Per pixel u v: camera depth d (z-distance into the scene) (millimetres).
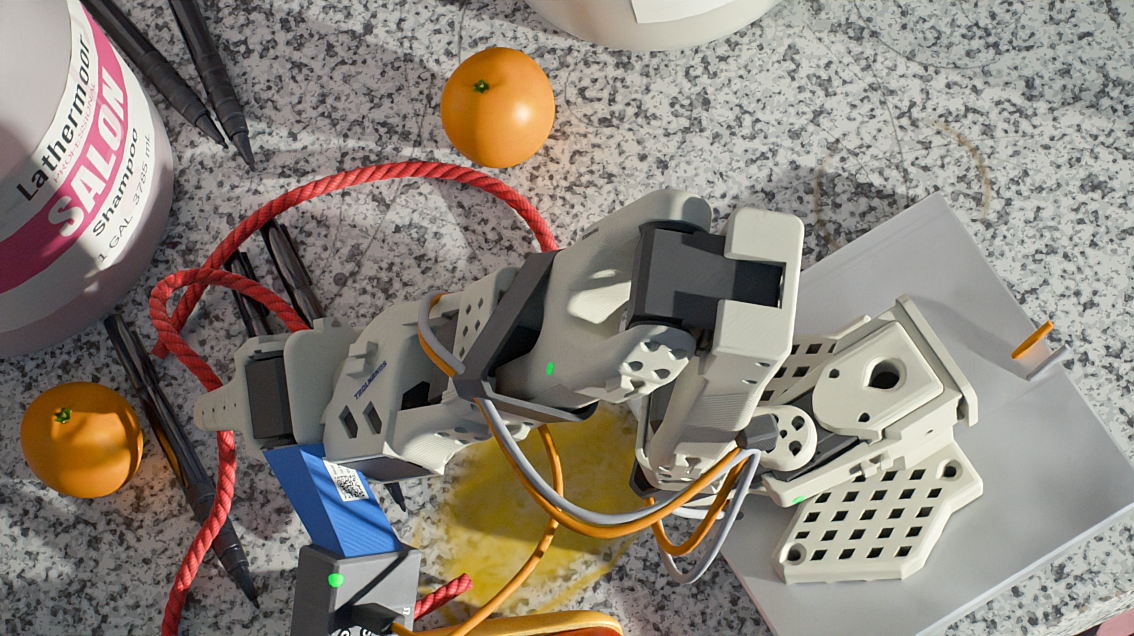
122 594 1103
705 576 1070
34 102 1002
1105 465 1047
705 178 1128
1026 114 1117
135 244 1126
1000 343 1070
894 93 1129
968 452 1057
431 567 1088
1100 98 1115
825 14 1146
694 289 835
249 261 1142
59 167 1038
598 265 877
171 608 1090
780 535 1056
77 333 1146
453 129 1111
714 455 917
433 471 973
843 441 1001
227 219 1153
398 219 1143
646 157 1136
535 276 905
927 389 993
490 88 1099
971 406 1001
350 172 1142
